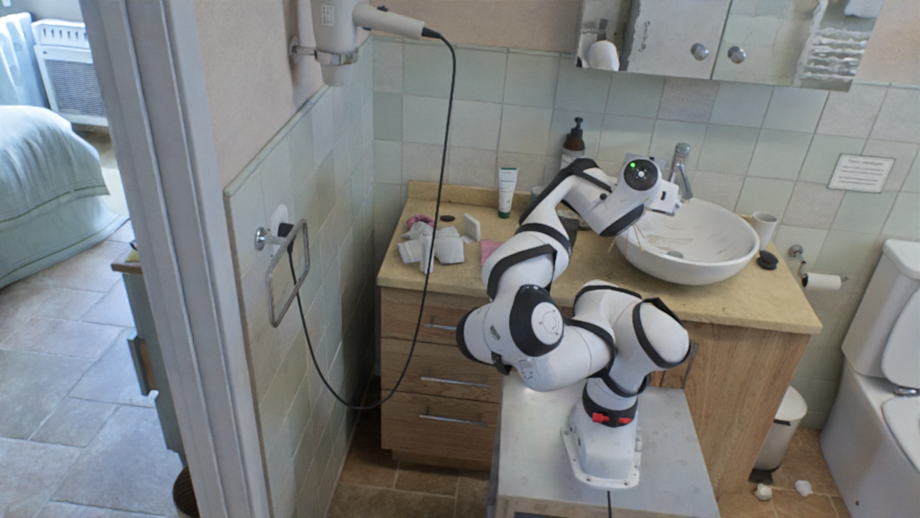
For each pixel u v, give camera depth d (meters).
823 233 2.044
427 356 1.879
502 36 1.845
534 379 1.155
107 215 3.430
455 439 2.046
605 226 1.344
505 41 1.852
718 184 1.996
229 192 1.018
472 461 2.178
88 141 4.265
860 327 2.097
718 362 1.778
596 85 1.877
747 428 1.892
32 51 3.995
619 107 1.904
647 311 1.296
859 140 1.880
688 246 1.905
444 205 2.090
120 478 2.092
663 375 1.829
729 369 1.787
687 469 1.461
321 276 1.608
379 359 2.521
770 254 1.880
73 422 2.274
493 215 2.053
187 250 0.978
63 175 3.118
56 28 3.912
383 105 1.978
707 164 1.967
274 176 1.206
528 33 1.833
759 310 1.702
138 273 1.669
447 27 1.848
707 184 2.000
